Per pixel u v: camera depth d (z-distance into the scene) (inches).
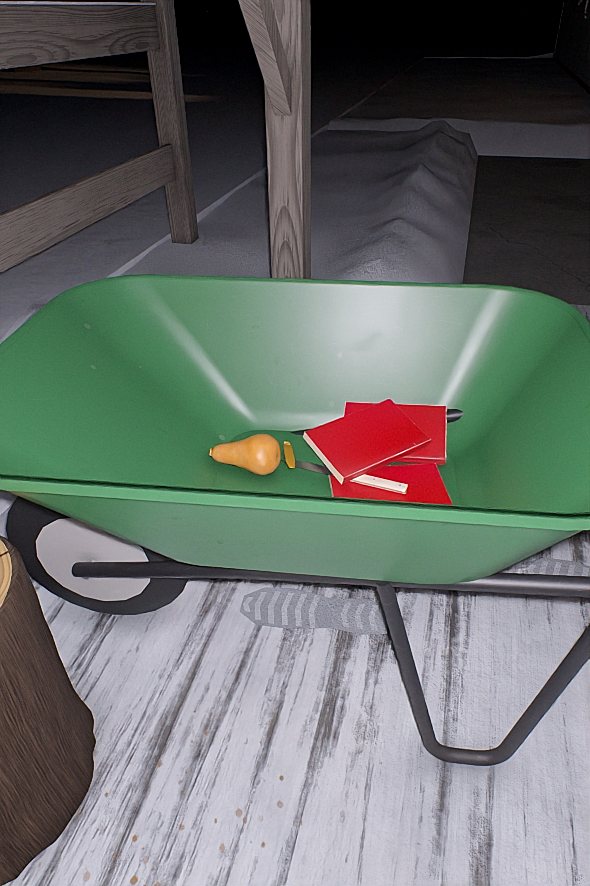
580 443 30.96
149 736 39.25
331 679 42.38
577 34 339.13
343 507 23.53
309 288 42.67
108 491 24.58
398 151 163.80
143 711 40.66
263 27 45.92
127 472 35.63
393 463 40.97
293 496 23.95
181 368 44.05
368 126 201.65
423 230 102.26
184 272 92.49
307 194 60.44
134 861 33.48
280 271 63.63
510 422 38.28
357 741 38.77
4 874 32.47
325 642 44.87
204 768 37.53
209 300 43.66
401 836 34.28
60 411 34.90
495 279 104.07
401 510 23.25
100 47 73.17
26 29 61.17
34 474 31.00
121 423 37.72
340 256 96.00
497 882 32.41
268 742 38.80
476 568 28.47
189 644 44.92
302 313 43.08
